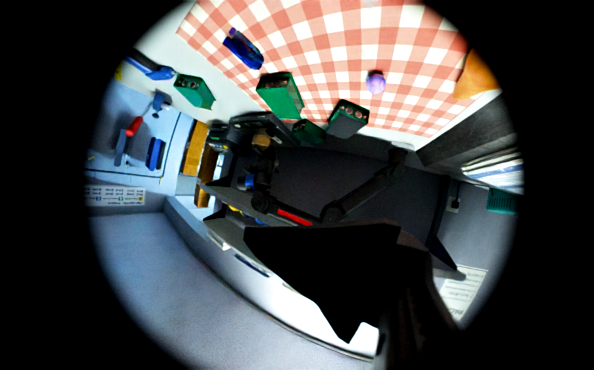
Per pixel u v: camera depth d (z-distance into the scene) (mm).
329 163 689
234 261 891
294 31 122
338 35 116
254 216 524
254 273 813
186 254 1059
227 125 574
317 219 388
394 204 556
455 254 403
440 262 322
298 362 435
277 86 223
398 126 280
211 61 185
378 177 371
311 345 562
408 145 341
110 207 855
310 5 83
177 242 1160
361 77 180
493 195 289
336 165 675
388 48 111
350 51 137
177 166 1746
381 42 107
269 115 394
